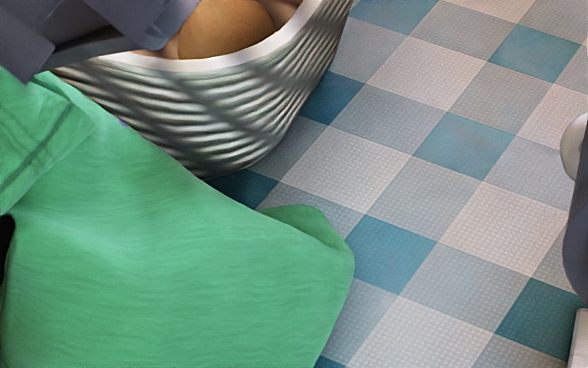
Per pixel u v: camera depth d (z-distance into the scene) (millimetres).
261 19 621
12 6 315
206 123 543
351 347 521
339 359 517
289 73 552
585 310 507
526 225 562
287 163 593
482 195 575
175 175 503
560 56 637
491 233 559
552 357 513
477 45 645
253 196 580
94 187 488
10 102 428
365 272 547
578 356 492
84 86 543
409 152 595
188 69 511
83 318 446
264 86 538
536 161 588
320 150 598
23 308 452
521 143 596
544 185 578
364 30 656
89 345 446
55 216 469
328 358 517
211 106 534
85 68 532
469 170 586
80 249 446
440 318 529
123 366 450
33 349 451
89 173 487
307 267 501
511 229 561
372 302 536
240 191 582
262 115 556
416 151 595
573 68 631
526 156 591
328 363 516
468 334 523
